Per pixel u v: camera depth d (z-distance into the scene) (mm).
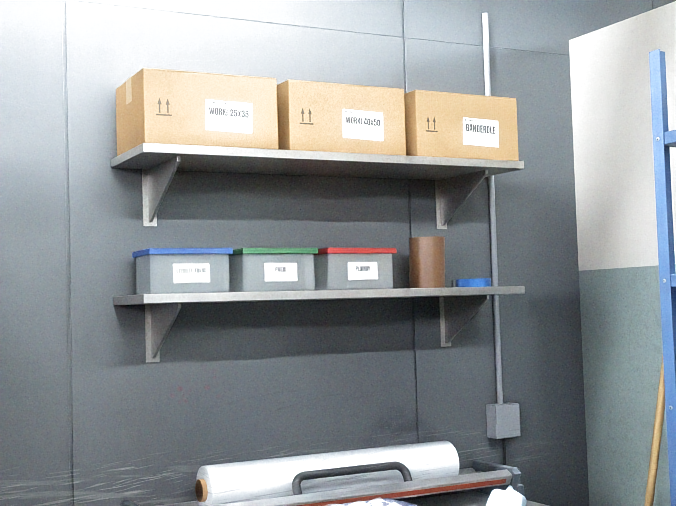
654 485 2900
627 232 3158
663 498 3033
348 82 3000
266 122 2571
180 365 2712
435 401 3069
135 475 2639
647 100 3085
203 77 2504
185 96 2480
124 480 2625
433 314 3085
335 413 2913
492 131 2895
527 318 3246
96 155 2644
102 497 2597
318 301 2910
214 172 2790
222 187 2798
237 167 2717
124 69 2692
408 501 2960
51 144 2593
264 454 2806
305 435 2866
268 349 2830
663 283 2490
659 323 3044
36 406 2536
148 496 2651
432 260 2884
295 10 2935
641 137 3107
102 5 2676
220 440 2750
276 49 2899
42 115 2587
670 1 3617
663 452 3032
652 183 3067
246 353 2800
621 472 3184
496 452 3159
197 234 2756
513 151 2927
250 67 2859
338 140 2665
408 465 2806
